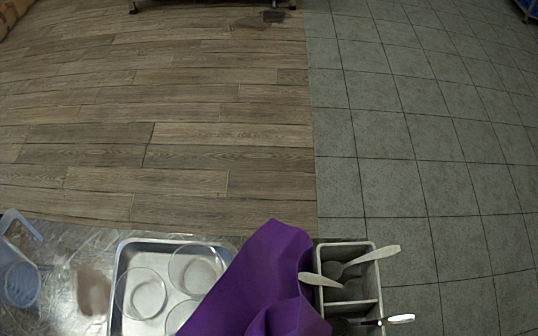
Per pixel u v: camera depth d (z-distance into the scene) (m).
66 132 1.642
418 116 1.766
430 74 1.969
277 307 0.448
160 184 1.494
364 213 1.448
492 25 2.446
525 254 1.330
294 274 0.495
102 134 1.638
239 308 0.451
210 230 1.388
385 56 2.031
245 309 0.457
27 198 1.416
